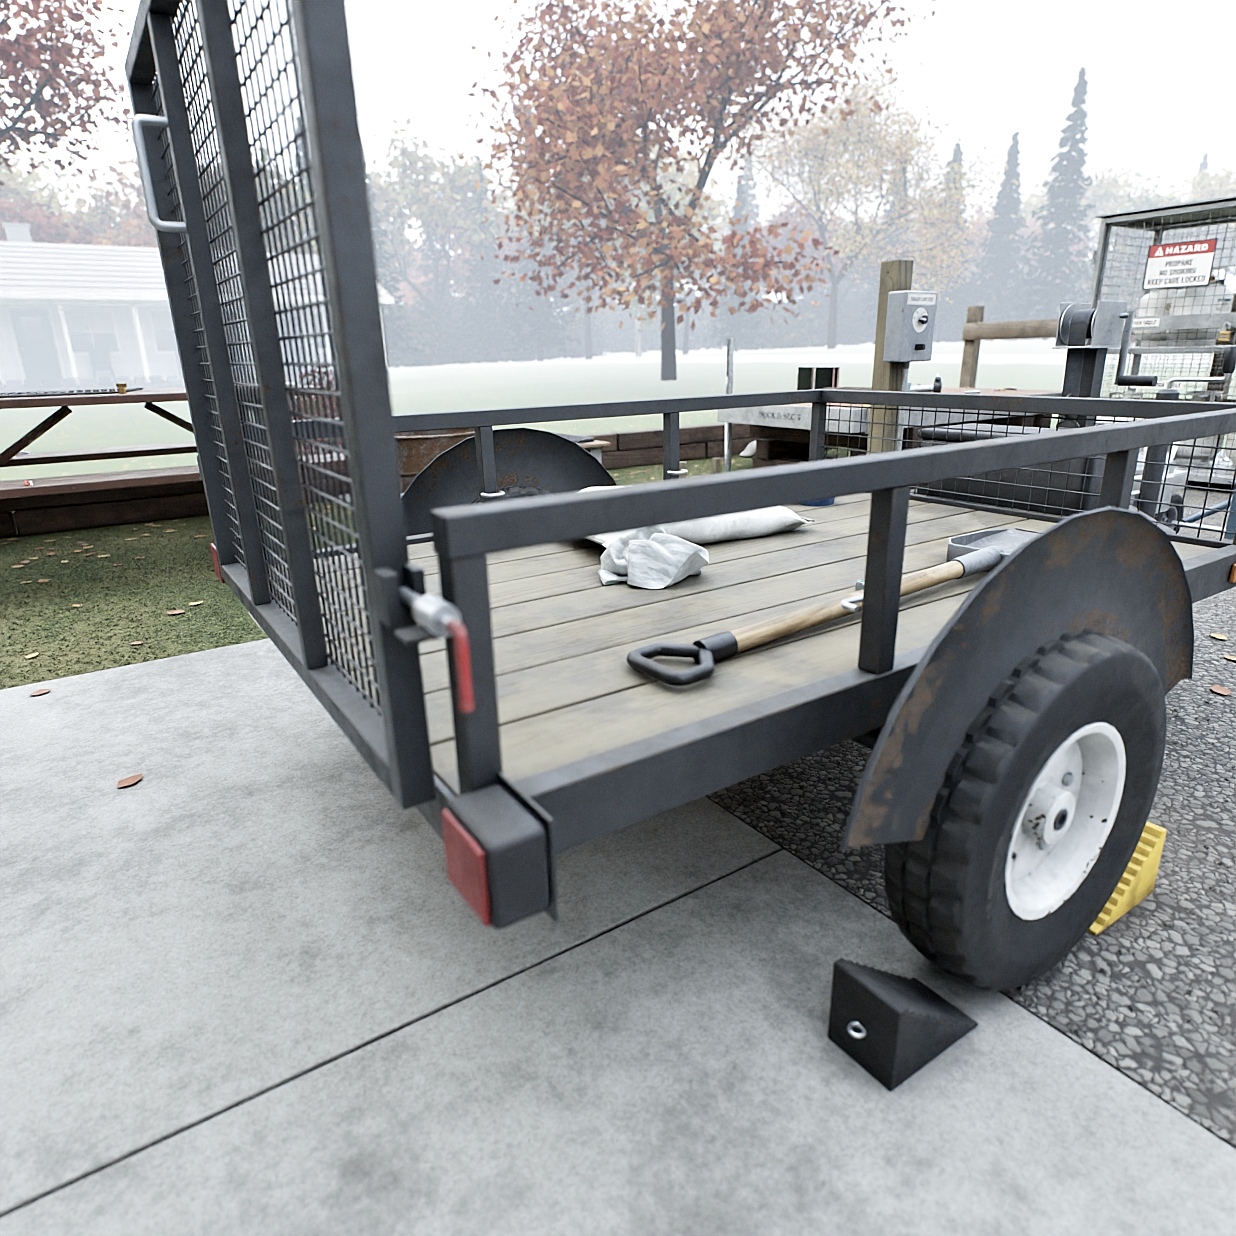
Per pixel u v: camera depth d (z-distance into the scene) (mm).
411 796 833
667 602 1493
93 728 2043
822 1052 1059
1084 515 986
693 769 949
